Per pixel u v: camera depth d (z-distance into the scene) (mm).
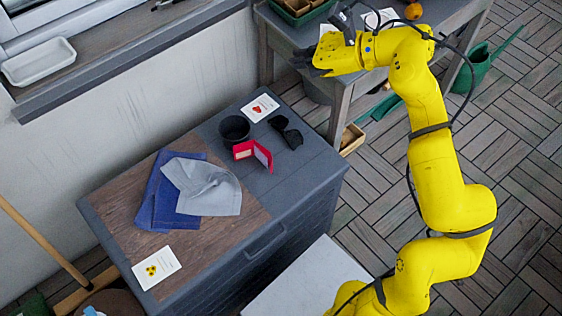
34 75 1148
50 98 1186
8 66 1182
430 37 837
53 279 1772
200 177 1400
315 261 1419
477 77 2223
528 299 1757
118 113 1432
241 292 1622
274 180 1410
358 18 1445
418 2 1493
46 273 1749
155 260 1259
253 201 1368
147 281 1227
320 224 1714
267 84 1760
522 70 2421
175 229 1315
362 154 2113
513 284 1788
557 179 2054
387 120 2033
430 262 808
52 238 1630
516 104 2292
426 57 871
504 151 2134
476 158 2110
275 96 1597
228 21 1487
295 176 1419
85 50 1238
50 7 1192
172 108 1593
